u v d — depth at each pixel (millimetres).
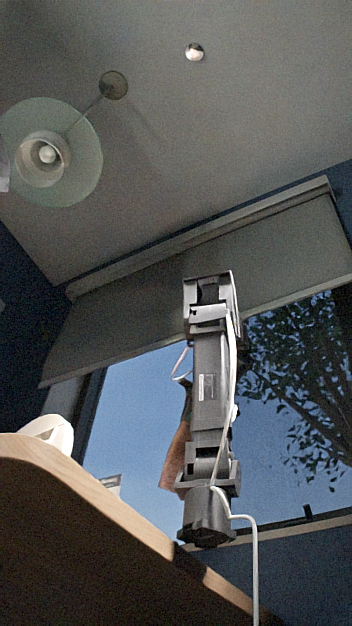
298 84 1746
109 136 1940
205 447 619
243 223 1827
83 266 2393
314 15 1570
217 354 714
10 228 2267
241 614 642
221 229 1854
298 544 861
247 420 1377
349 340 1407
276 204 1773
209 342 731
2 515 465
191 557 555
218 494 528
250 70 1726
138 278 1965
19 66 1751
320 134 1872
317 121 1837
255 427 1343
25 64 1746
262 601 807
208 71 1740
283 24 1602
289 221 1707
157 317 1628
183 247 1917
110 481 969
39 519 461
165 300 1708
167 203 2134
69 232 2265
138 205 2150
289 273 1447
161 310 1654
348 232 1545
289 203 1757
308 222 1637
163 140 1940
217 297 812
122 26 1642
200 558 939
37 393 1763
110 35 1666
